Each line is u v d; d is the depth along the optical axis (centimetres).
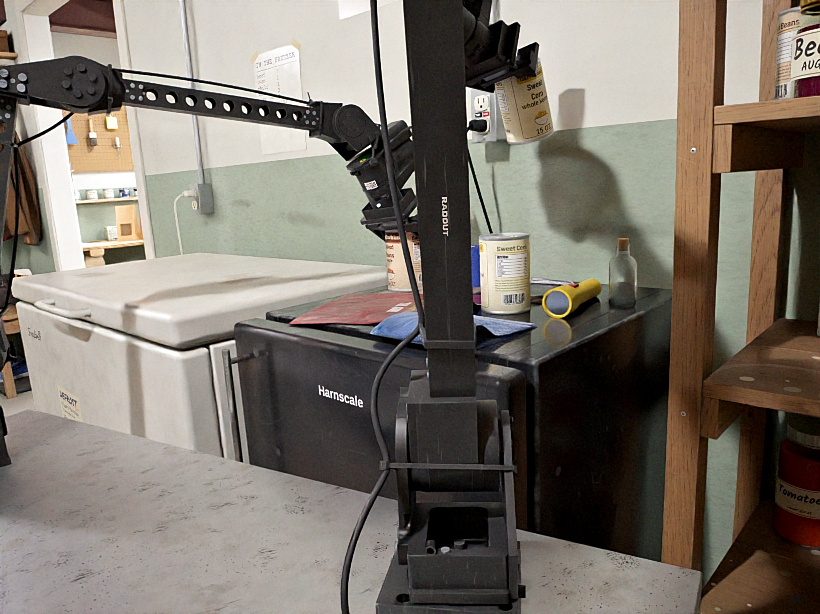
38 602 53.4
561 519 74.8
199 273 146.5
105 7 358.6
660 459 98.5
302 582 54.8
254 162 185.8
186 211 220.2
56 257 324.7
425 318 40.3
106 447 86.8
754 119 60.7
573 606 49.8
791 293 94.6
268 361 91.3
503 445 43.5
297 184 173.5
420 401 42.6
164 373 103.2
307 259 176.8
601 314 86.6
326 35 154.4
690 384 70.1
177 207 224.3
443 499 71.2
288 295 113.5
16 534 64.7
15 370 364.0
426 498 73.1
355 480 82.1
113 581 56.1
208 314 101.8
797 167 86.8
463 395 42.6
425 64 33.7
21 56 310.9
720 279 101.4
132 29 223.5
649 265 109.3
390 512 65.9
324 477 87.0
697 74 63.4
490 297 90.2
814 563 82.0
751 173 95.3
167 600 53.1
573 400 73.8
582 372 74.8
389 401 74.4
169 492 72.7
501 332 77.4
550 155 118.5
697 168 65.2
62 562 59.4
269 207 184.8
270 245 188.1
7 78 75.1
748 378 69.0
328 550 59.5
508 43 84.8
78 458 83.5
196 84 200.2
